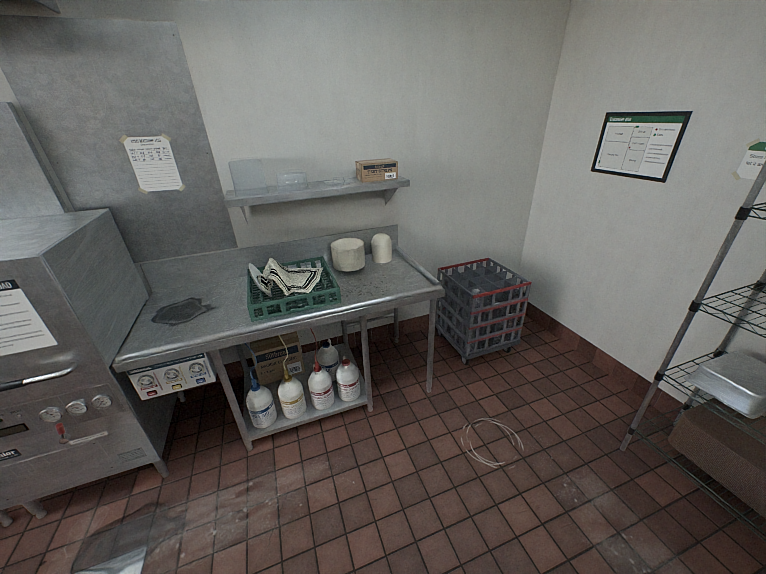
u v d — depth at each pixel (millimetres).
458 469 1872
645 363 2203
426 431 2098
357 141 2126
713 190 1698
